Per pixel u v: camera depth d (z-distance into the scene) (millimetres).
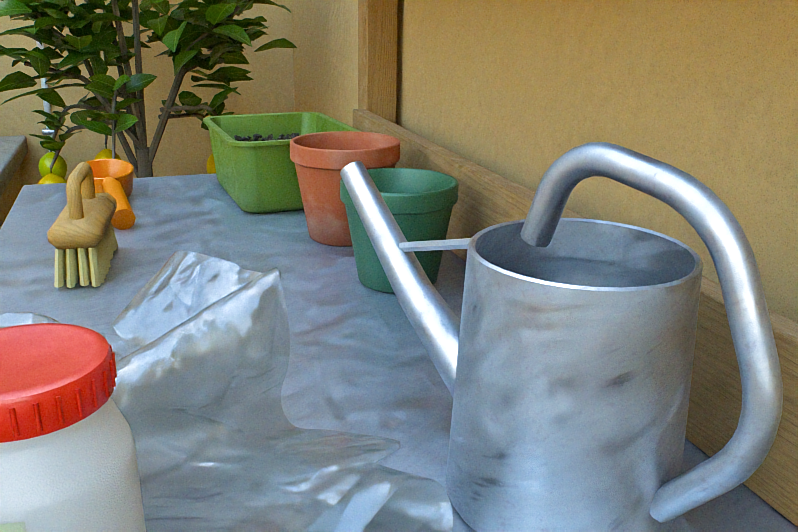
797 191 441
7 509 220
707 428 425
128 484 249
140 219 859
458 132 907
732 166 490
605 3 604
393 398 486
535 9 709
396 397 488
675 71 533
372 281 658
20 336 253
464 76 876
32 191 974
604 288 305
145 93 1703
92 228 641
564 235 403
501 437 339
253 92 1778
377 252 465
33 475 222
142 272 696
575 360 314
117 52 1296
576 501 331
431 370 523
